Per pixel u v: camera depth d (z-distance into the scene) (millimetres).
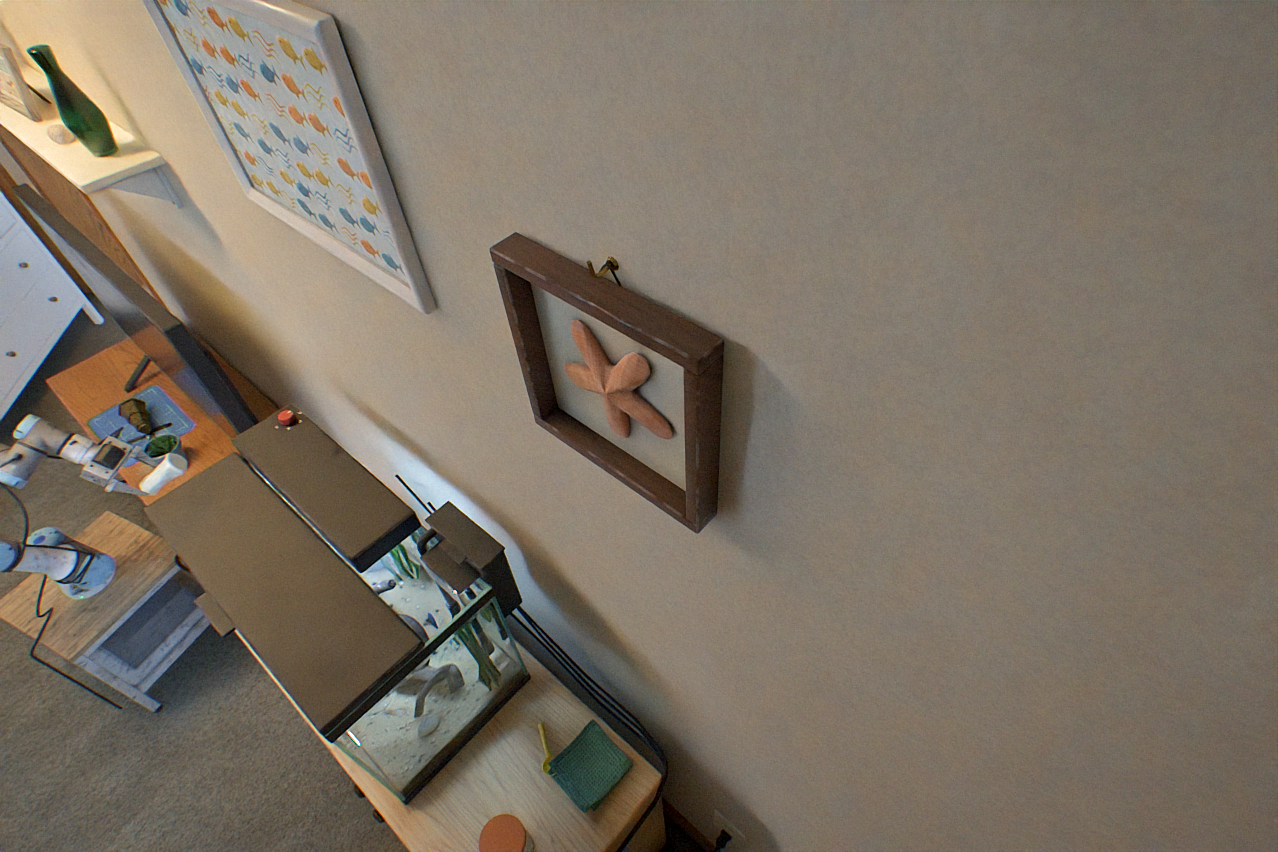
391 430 1428
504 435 992
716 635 906
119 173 1301
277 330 1588
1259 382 304
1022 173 318
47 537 1822
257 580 1150
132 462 2053
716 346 521
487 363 875
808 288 446
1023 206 327
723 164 432
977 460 437
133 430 2140
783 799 1138
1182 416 335
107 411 2200
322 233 962
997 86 304
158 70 1052
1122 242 307
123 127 1415
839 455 524
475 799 1288
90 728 2091
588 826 1252
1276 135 252
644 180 487
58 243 1918
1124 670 460
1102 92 280
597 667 1460
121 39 1082
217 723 2088
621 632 1188
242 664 2210
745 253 464
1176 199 285
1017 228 335
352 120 685
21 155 3014
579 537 1038
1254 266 280
